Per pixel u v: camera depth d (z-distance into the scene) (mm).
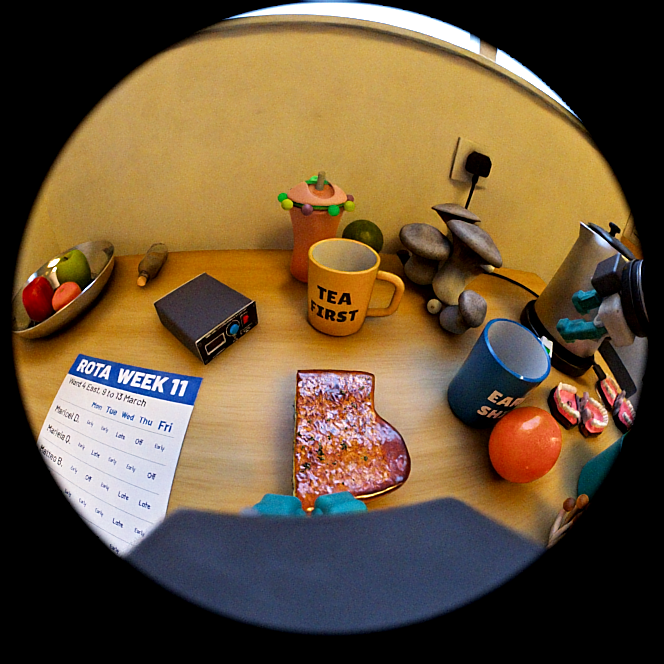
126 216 395
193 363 274
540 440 158
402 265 473
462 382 240
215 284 321
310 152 372
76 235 389
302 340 317
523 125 315
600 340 261
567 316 286
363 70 276
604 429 223
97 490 143
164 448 196
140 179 353
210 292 309
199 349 257
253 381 268
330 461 172
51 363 227
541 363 204
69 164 277
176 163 350
